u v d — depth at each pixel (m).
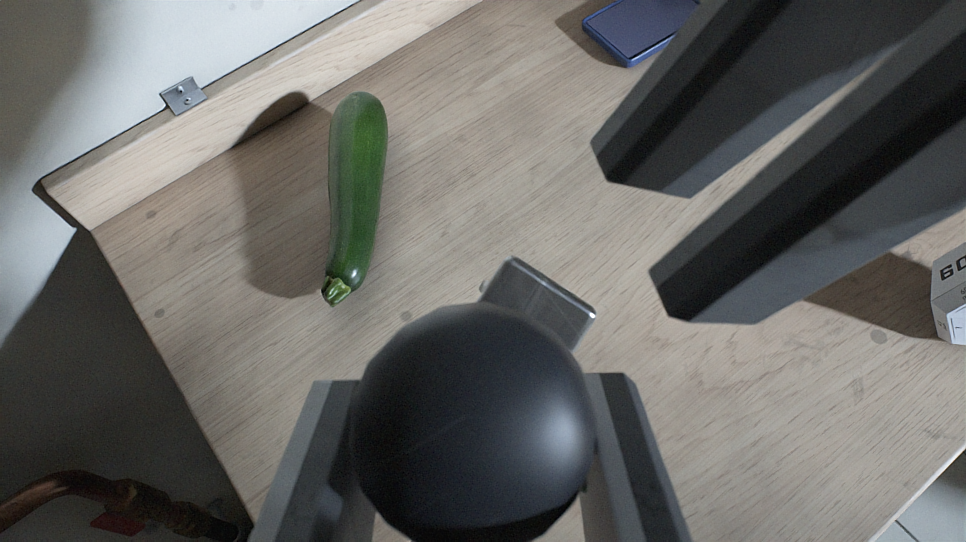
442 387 0.078
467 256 0.550
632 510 0.079
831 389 0.477
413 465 0.078
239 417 0.498
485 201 0.575
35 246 0.589
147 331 0.539
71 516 0.918
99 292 0.672
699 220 0.551
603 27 0.651
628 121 0.096
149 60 0.536
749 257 0.079
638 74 0.632
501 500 0.078
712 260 0.083
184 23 0.533
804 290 0.091
